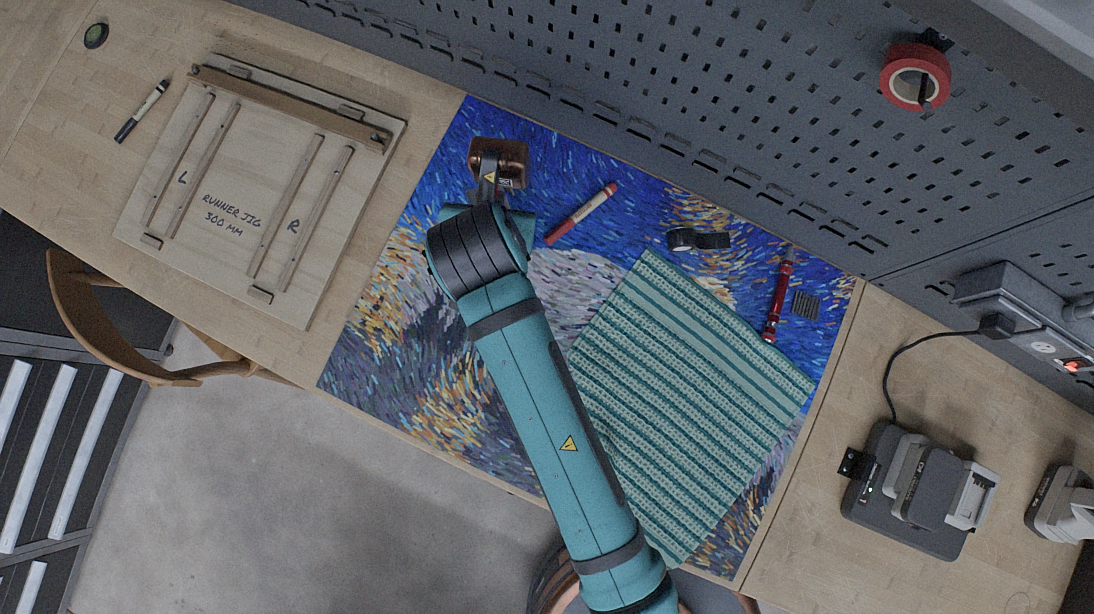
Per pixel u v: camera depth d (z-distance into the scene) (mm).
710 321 869
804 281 880
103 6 953
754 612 1300
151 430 1785
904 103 436
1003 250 597
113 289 1409
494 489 1767
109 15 950
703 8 508
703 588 1306
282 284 854
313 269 867
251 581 1725
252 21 942
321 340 871
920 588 819
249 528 1747
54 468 1402
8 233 1007
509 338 534
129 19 948
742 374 859
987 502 763
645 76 662
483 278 550
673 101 685
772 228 879
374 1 757
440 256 543
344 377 861
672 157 809
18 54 943
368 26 838
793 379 858
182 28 943
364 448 1782
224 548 1738
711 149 749
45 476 1372
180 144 883
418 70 917
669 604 521
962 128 468
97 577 1716
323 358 868
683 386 857
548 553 1638
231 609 1712
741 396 855
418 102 919
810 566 827
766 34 500
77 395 1411
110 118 921
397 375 862
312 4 837
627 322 869
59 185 906
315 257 869
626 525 531
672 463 843
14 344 1126
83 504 1587
